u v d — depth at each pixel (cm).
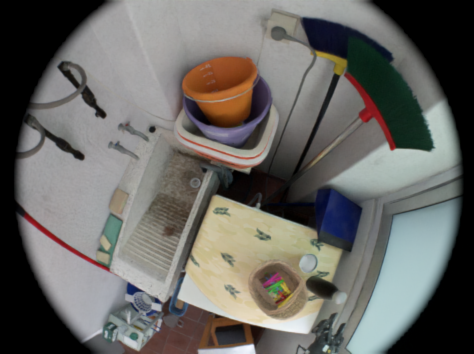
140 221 99.5
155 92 67.1
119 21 32.7
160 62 56.0
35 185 37.1
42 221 42.1
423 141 25.4
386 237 59.3
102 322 88.4
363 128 58.2
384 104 33.0
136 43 41.9
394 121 32.4
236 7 41.8
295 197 132.1
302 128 92.0
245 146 87.1
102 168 73.3
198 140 72.2
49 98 33.1
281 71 63.3
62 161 48.3
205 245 77.6
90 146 61.3
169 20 46.5
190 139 72.4
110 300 100.0
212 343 135.7
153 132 96.6
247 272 75.5
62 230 53.9
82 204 65.0
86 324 68.8
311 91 66.8
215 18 47.7
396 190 59.9
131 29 36.2
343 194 86.3
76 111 47.4
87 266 73.4
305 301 63.9
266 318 70.4
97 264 69.2
